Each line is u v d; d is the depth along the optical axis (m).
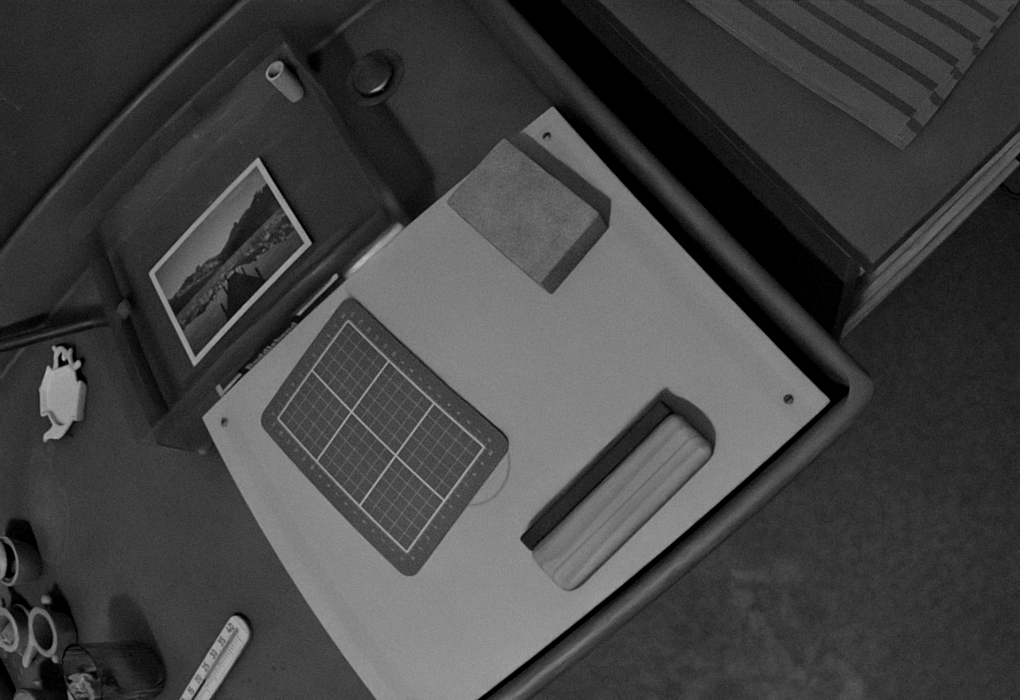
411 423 0.499
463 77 0.737
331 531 0.467
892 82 0.608
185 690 0.477
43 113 0.516
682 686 1.184
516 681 0.424
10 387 0.588
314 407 0.501
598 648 1.208
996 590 1.250
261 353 0.550
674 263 0.551
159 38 0.592
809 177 0.585
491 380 0.516
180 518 0.554
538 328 0.531
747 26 0.629
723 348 0.527
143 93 0.602
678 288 0.544
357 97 0.729
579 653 0.435
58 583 0.506
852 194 0.580
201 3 0.611
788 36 0.625
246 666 0.502
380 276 0.545
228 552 0.546
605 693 1.174
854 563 1.276
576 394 0.513
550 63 0.602
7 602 0.483
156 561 0.533
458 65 0.743
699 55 0.627
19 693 0.390
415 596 0.452
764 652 1.211
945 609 1.239
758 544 1.291
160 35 0.591
